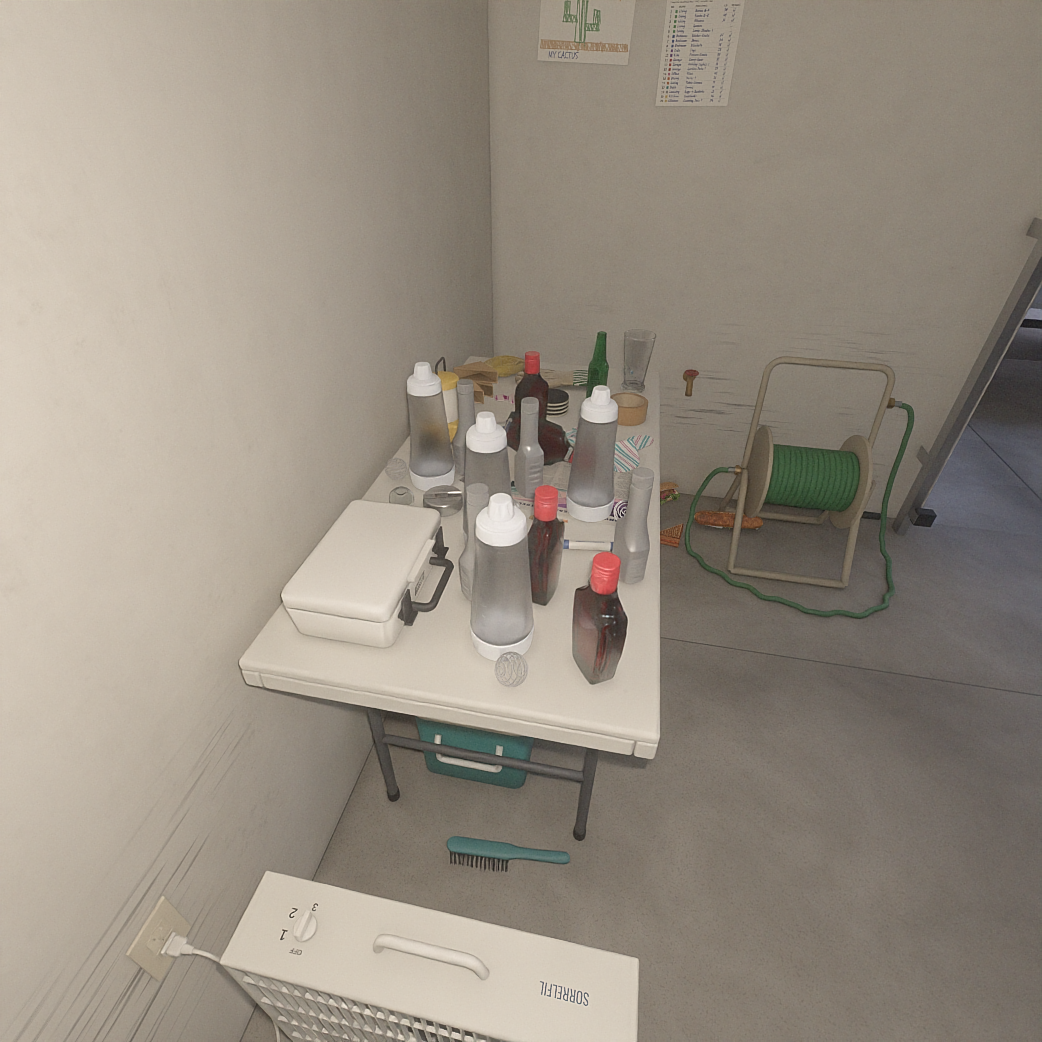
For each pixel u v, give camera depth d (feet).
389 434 4.514
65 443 1.866
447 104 4.837
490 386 5.203
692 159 5.974
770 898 4.096
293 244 2.950
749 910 4.033
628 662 2.756
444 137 4.867
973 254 5.985
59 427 1.839
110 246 1.934
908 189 5.771
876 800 4.689
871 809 4.628
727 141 5.827
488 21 5.633
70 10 1.705
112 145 1.894
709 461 7.990
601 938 3.884
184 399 2.350
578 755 4.976
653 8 5.344
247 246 2.607
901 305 6.394
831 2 5.092
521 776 4.610
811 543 7.454
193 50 2.169
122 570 2.153
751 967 3.765
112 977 2.362
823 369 6.963
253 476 2.869
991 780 4.844
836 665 5.823
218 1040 3.205
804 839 4.431
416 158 4.346
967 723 5.293
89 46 1.776
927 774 4.880
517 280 7.045
